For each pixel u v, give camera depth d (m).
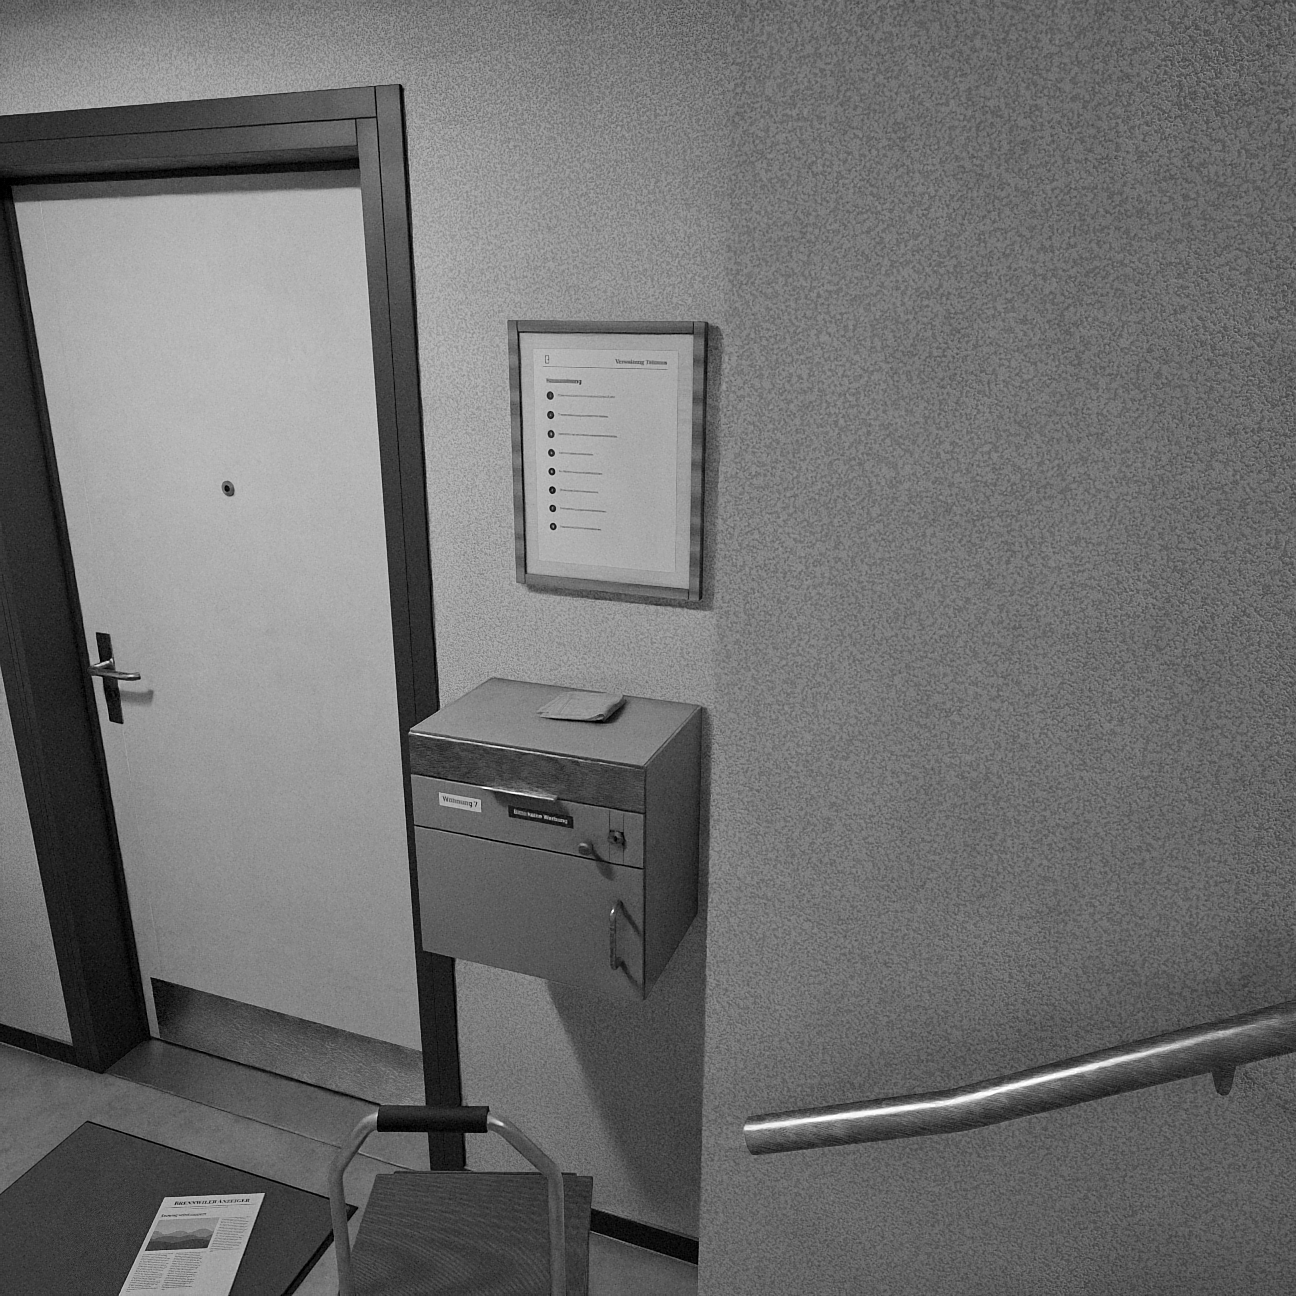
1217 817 0.993
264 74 1.716
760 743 1.138
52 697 2.375
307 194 1.908
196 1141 2.424
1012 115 0.890
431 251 1.702
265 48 1.703
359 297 1.930
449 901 1.715
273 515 2.140
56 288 2.170
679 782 1.684
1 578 2.255
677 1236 2.108
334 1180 1.226
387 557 1.891
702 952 1.904
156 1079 2.612
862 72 0.920
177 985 2.663
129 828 2.561
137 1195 2.259
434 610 1.898
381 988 2.415
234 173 1.930
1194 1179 1.105
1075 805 1.037
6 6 1.853
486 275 1.680
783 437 1.035
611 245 1.596
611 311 1.625
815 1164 1.272
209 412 2.123
